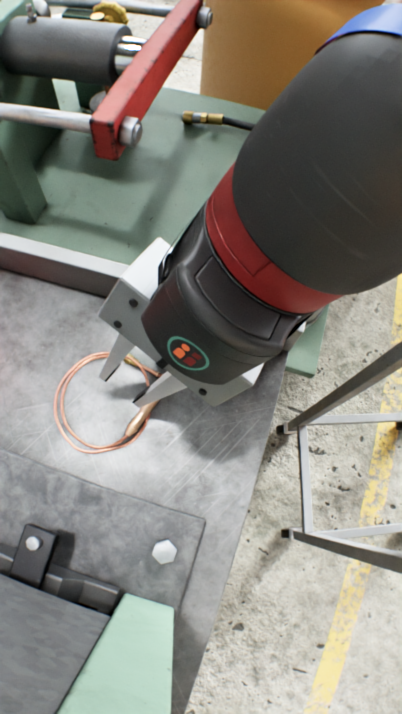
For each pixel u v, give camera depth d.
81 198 0.671
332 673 1.091
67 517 0.381
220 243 0.185
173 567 0.372
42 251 0.431
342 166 0.127
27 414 0.434
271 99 0.955
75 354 0.459
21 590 0.275
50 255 0.430
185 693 0.353
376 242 0.142
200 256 0.186
